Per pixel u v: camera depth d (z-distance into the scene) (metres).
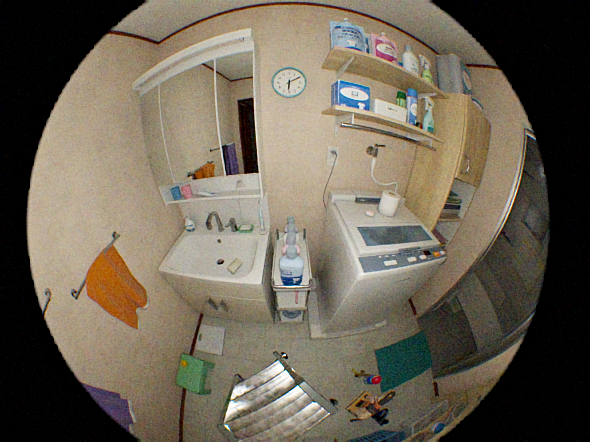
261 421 0.203
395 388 0.502
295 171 0.883
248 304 0.879
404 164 0.805
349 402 0.526
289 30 0.348
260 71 0.524
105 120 0.211
